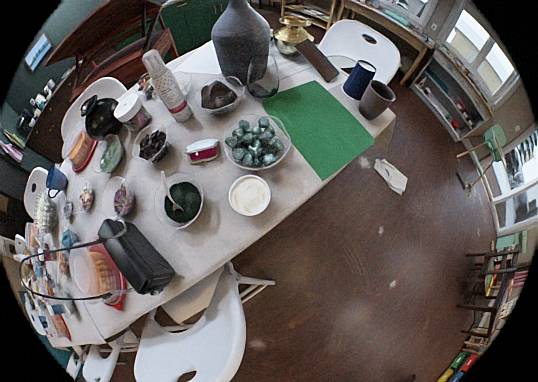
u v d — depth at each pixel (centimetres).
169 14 98.3
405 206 107.5
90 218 31.0
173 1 85.0
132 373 47.8
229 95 37.9
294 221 105.0
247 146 34.5
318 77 45.6
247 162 31.8
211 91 35.5
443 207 106.4
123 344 30.6
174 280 28.2
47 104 51.4
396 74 165.9
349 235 101.9
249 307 87.7
